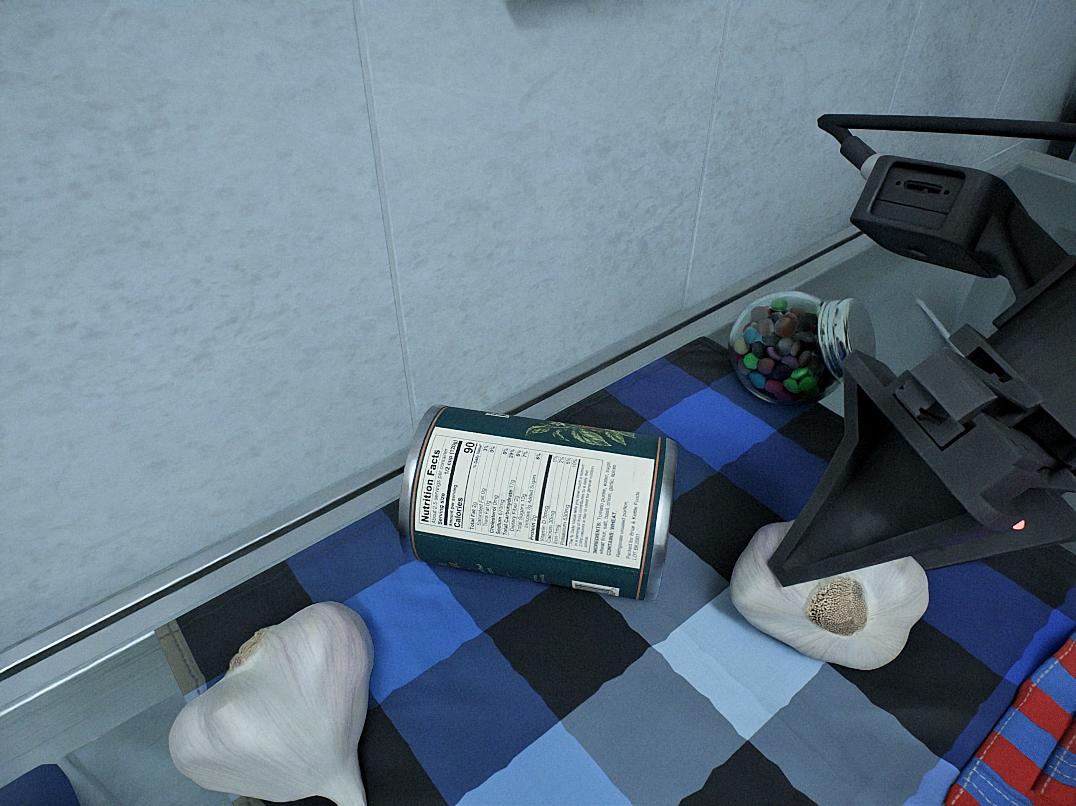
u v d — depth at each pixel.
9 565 0.327
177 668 0.277
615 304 0.522
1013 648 0.285
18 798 0.224
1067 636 0.290
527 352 0.486
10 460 0.303
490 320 0.448
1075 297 0.209
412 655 0.283
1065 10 0.773
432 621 0.294
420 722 0.262
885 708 0.266
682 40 0.429
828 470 0.231
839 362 0.357
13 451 0.302
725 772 0.249
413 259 0.386
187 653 0.282
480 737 0.258
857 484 0.232
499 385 0.485
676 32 0.423
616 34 0.395
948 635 0.290
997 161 0.872
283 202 0.323
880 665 0.265
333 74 0.308
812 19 0.498
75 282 0.284
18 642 0.351
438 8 0.322
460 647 0.285
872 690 0.272
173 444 0.350
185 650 0.283
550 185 0.422
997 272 0.247
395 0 0.308
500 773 0.248
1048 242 0.235
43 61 0.242
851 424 0.220
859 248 0.544
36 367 0.291
